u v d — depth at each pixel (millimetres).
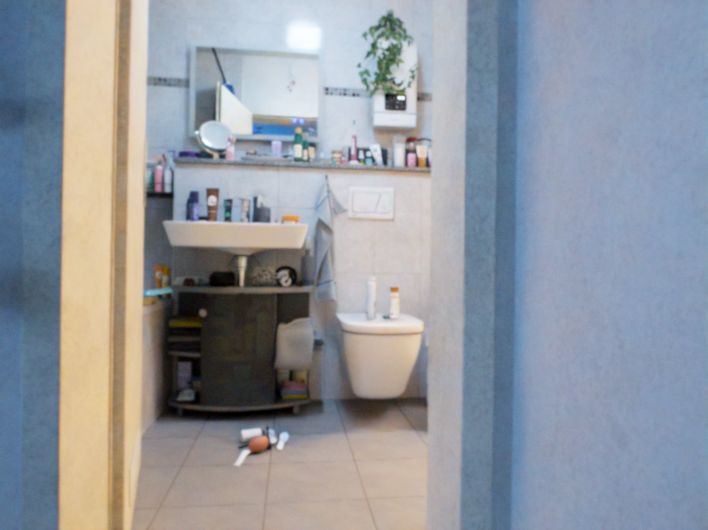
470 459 921
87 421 941
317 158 2636
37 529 823
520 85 937
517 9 950
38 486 823
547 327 827
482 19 924
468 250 920
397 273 2692
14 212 833
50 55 826
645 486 591
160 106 2733
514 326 949
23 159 835
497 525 944
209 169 2562
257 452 1871
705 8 512
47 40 825
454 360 963
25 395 820
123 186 1108
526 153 910
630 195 627
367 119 2884
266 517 1401
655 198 583
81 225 904
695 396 520
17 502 833
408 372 2262
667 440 558
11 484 832
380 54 2793
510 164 948
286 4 2823
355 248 2661
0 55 830
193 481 1625
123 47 1106
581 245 732
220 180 2569
